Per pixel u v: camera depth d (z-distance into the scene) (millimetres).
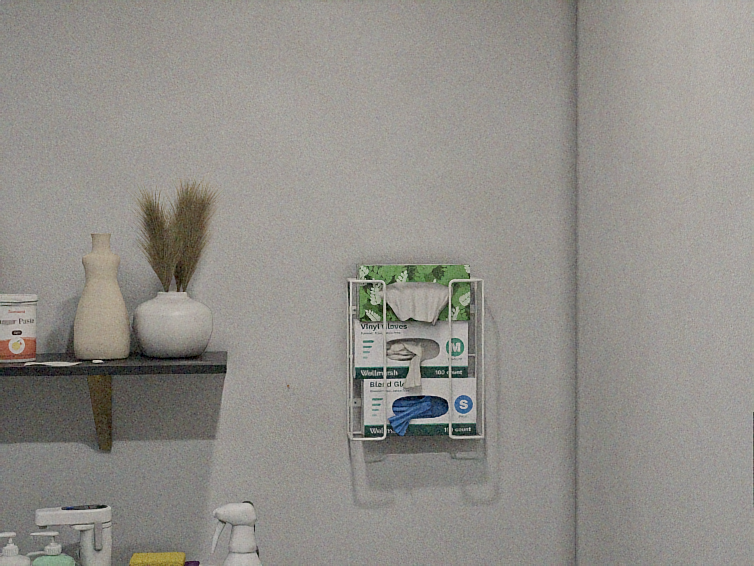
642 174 2760
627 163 2866
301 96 3242
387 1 3251
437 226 3281
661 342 2644
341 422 3279
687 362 2492
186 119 3220
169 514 3252
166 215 3225
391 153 3265
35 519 3008
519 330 3308
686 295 2494
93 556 3023
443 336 3204
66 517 3009
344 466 3283
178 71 3214
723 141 2298
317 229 3257
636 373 2813
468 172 3283
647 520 2745
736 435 2248
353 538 3292
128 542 3246
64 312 3213
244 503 2899
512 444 3317
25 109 3187
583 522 3258
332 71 3246
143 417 3238
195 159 3226
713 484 2360
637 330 2803
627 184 2867
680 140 2521
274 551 3277
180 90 3217
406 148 3268
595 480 3145
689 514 2487
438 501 3306
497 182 3290
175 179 3223
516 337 3308
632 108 2826
